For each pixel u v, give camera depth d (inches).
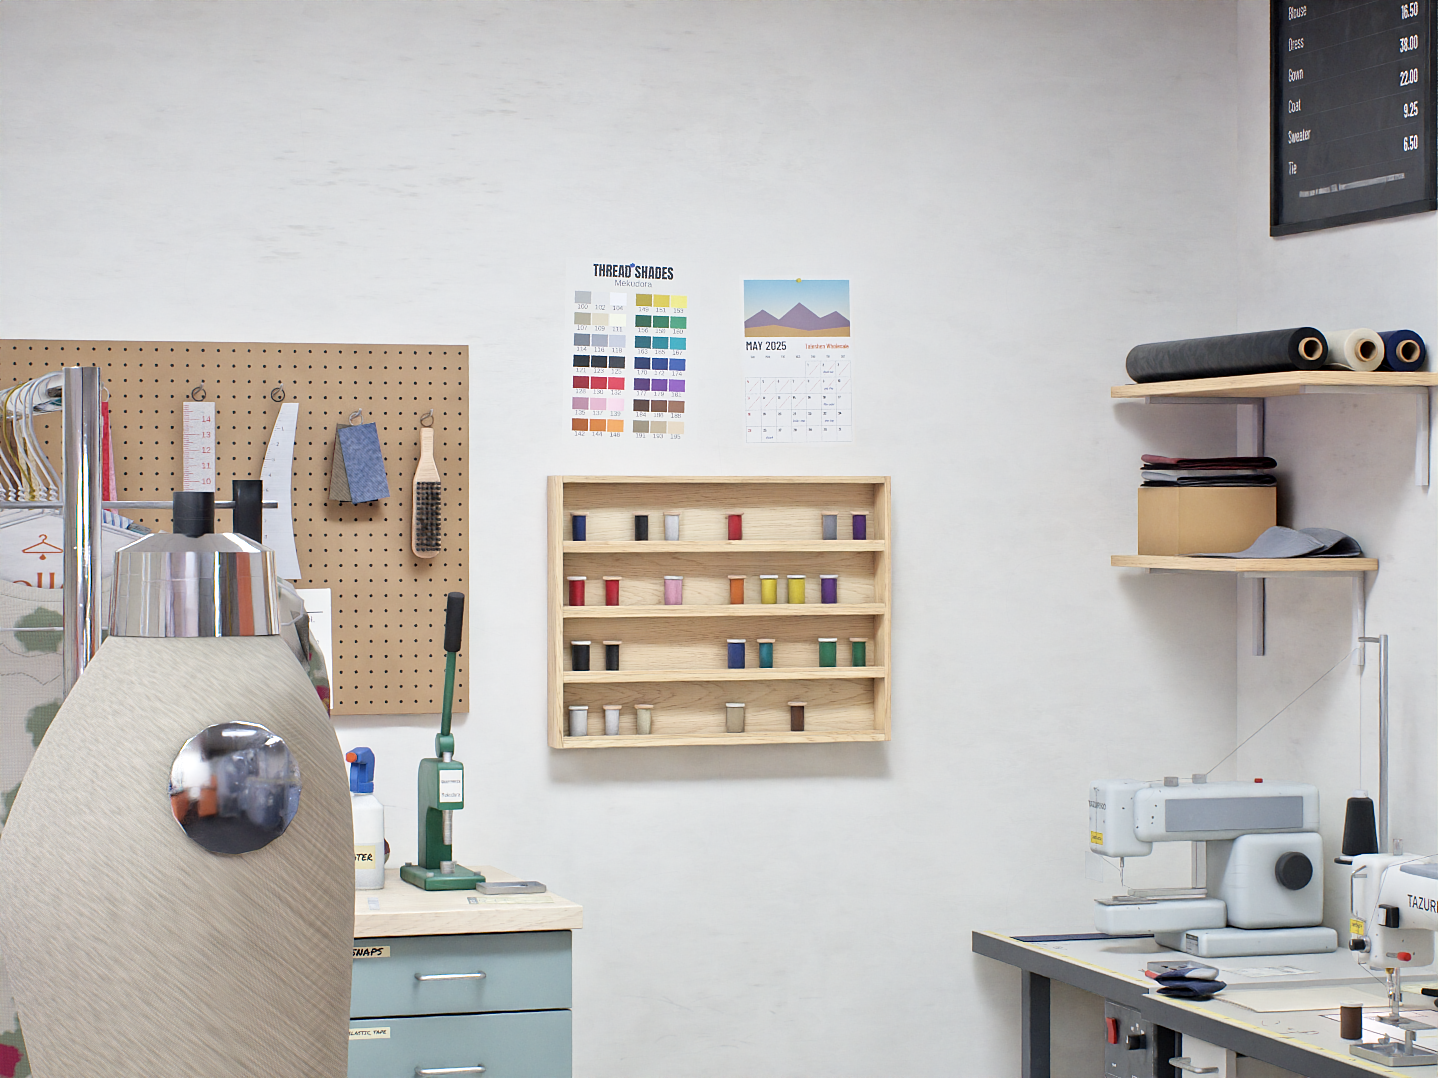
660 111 231.67
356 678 225.00
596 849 230.87
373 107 225.92
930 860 237.90
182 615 87.95
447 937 203.61
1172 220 242.78
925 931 237.84
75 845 84.85
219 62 222.92
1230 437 244.27
